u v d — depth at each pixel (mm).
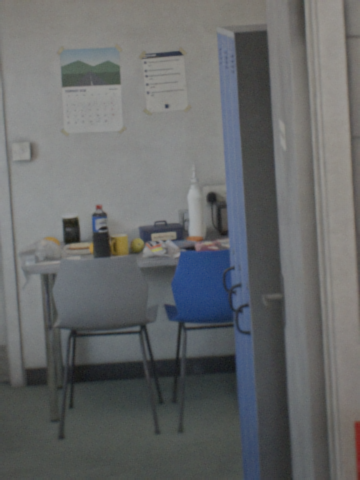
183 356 6303
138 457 5936
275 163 4177
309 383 3355
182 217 7037
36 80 7057
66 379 6297
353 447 3226
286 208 3796
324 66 3157
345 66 3159
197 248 6508
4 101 7061
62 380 7069
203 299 6240
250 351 4456
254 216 4316
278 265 4330
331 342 3240
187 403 6680
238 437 6119
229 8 7052
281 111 3755
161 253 6465
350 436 3224
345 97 3164
